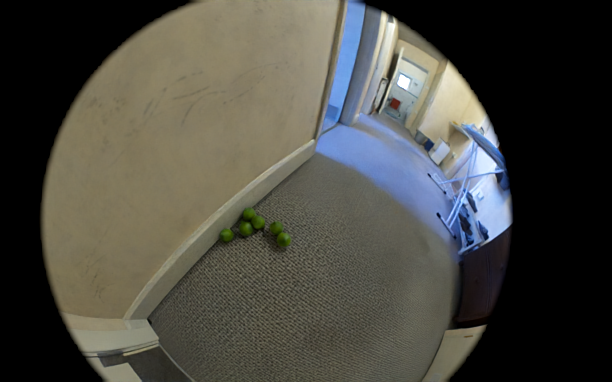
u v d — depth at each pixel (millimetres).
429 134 1307
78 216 59
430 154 1281
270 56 160
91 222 89
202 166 266
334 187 635
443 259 442
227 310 368
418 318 307
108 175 97
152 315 308
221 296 389
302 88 312
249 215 487
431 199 699
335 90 838
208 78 133
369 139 1009
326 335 334
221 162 304
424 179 835
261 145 381
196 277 411
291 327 351
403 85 1876
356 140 943
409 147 1206
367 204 598
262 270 440
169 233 285
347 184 653
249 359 287
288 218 539
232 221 494
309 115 460
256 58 150
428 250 478
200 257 444
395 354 243
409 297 370
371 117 1583
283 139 447
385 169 777
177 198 257
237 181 403
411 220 571
